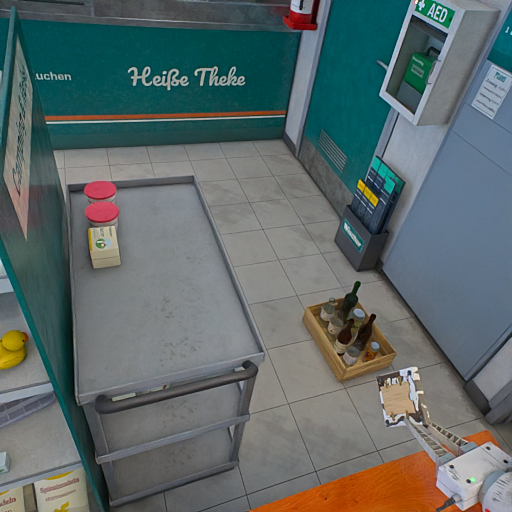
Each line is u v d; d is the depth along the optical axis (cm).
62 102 296.2
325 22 282.7
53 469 113.5
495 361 192.3
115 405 85.9
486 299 189.4
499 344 186.6
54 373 79.8
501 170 173.8
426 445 72.1
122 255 126.1
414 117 194.4
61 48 274.3
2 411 122.9
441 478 66.2
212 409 129.6
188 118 333.7
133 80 301.1
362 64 253.8
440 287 214.7
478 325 195.7
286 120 364.1
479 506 92.6
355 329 219.6
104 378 97.3
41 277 80.6
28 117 95.8
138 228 135.7
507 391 187.7
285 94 347.0
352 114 270.1
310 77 312.7
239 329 112.0
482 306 192.0
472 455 68.2
